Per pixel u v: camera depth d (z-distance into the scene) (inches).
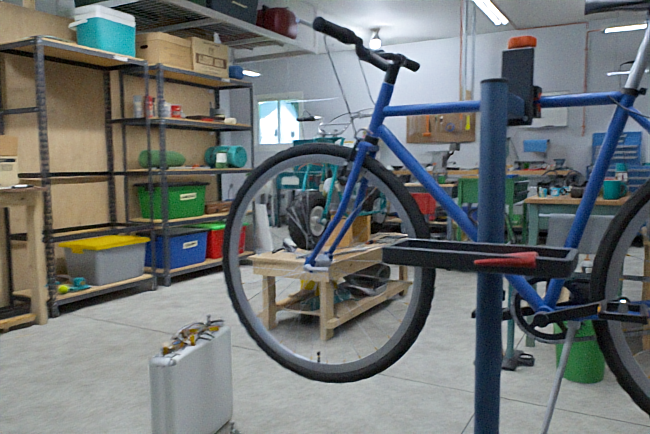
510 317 55.00
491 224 40.84
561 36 275.17
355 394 92.59
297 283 180.39
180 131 204.46
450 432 79.20
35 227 132.08
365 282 151.70
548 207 111.70
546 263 33.69
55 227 161.59
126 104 182.25
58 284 158.19
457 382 97.36
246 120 374.96
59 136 161.49
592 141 260.97
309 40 306.02
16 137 135.72
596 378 96.55
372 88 327.55
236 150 206.40
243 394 92.95
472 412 85.53
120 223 176.89
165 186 176.02
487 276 41.30
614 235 46.91
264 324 129.24
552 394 47.99
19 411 87.12
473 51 204.44
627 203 46.30
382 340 121.02
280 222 343.66
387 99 56.23
